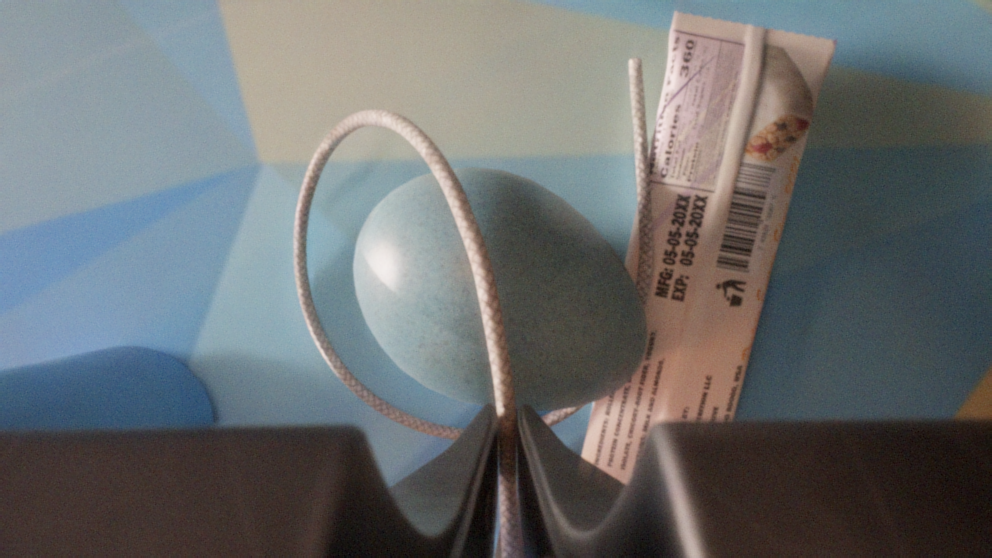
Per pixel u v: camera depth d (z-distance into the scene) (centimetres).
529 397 15.0
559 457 9.4
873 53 18.2
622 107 18.8
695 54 17.2
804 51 17.3
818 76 17.1
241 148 19.6
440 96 19.0
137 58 19.4
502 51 18.7
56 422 14.2
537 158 19.1
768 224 17.6
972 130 18.3
